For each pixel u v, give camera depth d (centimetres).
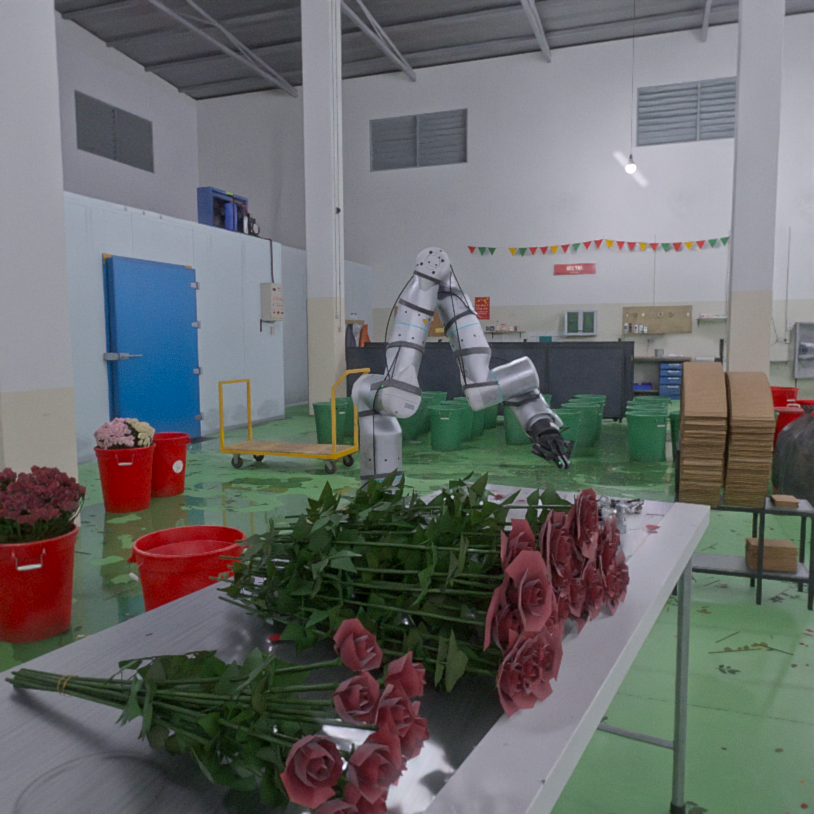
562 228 1541.0
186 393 899.9
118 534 473.5
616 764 215.6
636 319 1501.8
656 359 1444.1
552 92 1522.1
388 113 1651.0
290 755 58.6
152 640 105.7
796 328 1392.5
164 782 71.8
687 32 1423.1
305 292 1389.7
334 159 1149.8
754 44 919.2
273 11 1395.0
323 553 106.1
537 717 83.3
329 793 59.7
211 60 1581.6
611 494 583.5
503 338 1606.3
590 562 103.4
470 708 85.8
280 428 1024.9
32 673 90.2
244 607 113.7
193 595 124.2
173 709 73.9
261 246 1077.9
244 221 1229.6
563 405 834.7
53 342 465.8
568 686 90.6
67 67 1432.3
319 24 1130.4
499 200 1581.9
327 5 1122.9
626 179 1487.5
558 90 1517.5
